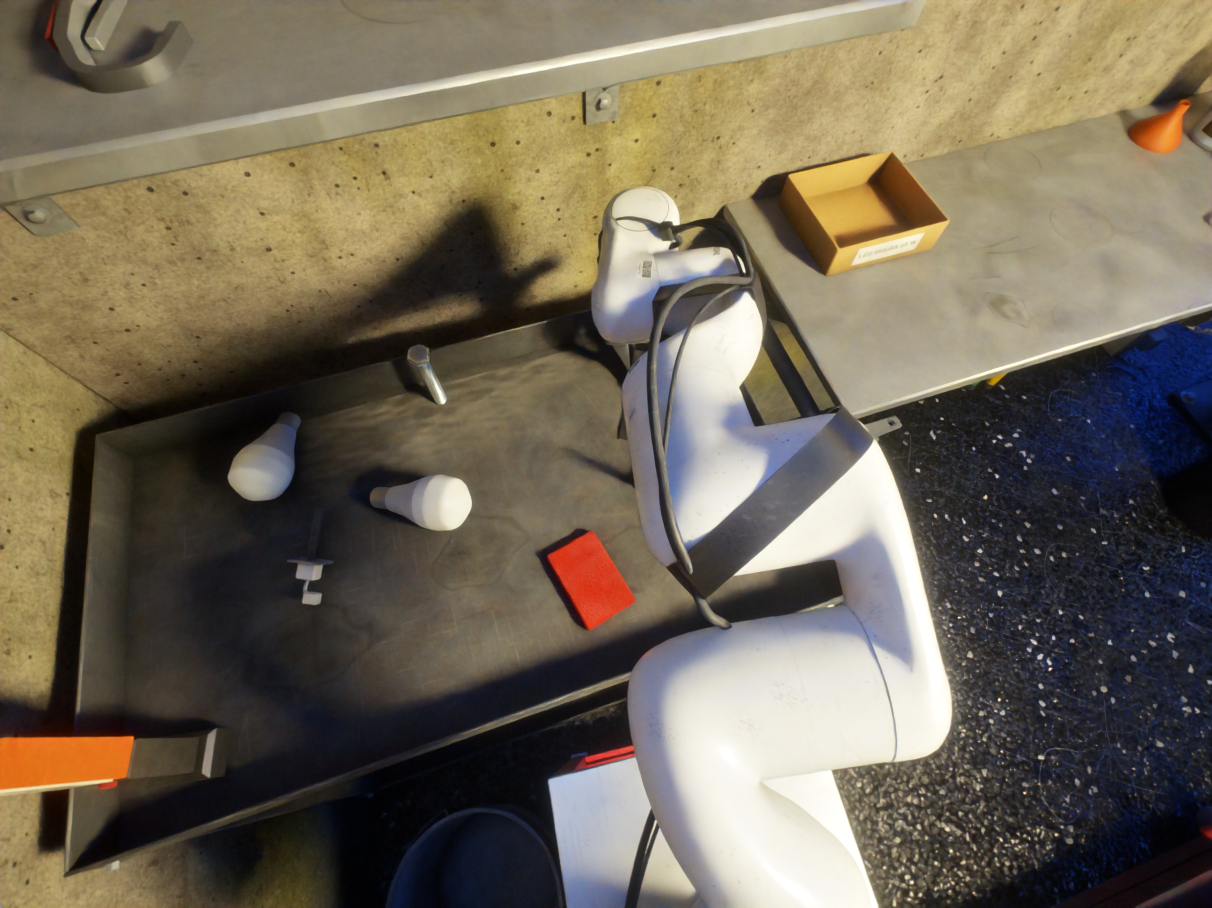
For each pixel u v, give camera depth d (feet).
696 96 2.224
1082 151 2.958
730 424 1.103
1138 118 3.083
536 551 2.258
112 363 2.428
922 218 2.633
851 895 0.933
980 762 4.255
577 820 2.209
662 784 0.928
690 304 1.637
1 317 2.096
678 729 0.954
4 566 1.903
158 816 1.855
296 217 2.127
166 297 2.241
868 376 2.326
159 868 2.162
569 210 2.503
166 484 2.372
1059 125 3.058
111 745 1.490
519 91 0.977
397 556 2.244
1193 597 4.814
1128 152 2.958
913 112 2.650
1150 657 4.596
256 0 1.027
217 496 2.350
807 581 2.214
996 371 2.353
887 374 2.331
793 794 2.254
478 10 1.019
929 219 2.596
